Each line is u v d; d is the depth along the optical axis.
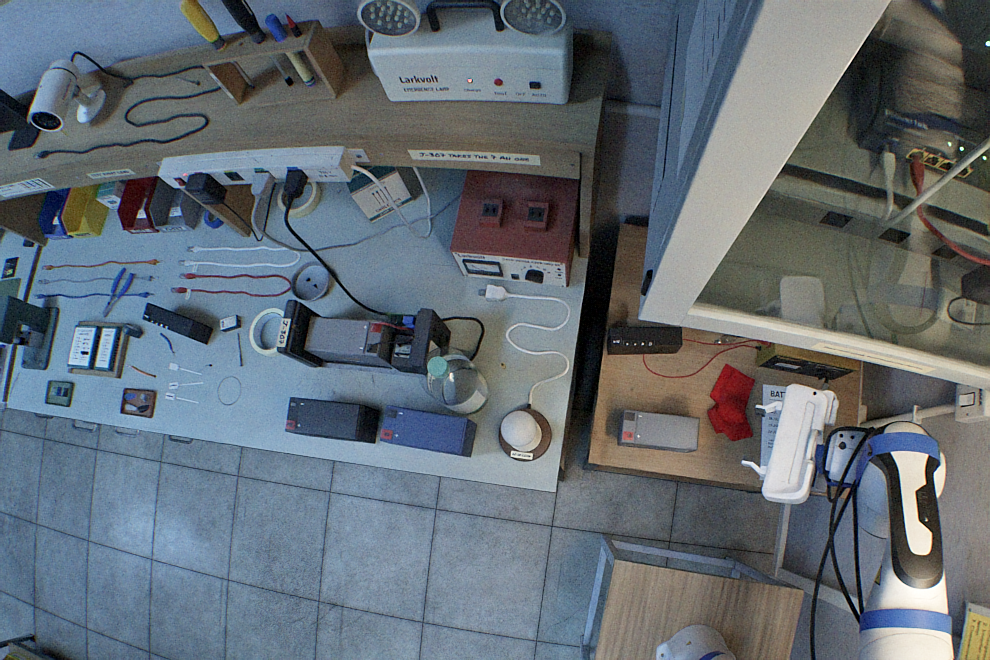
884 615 0.513
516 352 0.982
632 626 1.141
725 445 1.095
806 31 0.171
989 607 0.661
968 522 0.835
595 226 1.253
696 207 0.339
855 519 0.689
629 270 1.110
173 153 0.633
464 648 1.732
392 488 1.752
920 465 0.582
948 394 0.935
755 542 1.744
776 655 1.138
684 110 0.366
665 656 1.131
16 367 0.985
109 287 0.991
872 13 0.152
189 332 0.912
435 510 1.749
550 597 1.738
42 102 0.501
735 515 1.748
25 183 0.654
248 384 0.981
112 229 0.997
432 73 0.550
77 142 0.616
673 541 1.745
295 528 1.747
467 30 0.508
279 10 0.575
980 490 0.812
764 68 0.200
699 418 1.007
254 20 0.472
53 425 1.763
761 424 1.097
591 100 0.612
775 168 0.276
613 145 0.906
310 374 0.981
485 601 1.738
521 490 1.752
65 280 0.988
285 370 0.982
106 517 1.748
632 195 1.080
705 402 1.099
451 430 0.882
